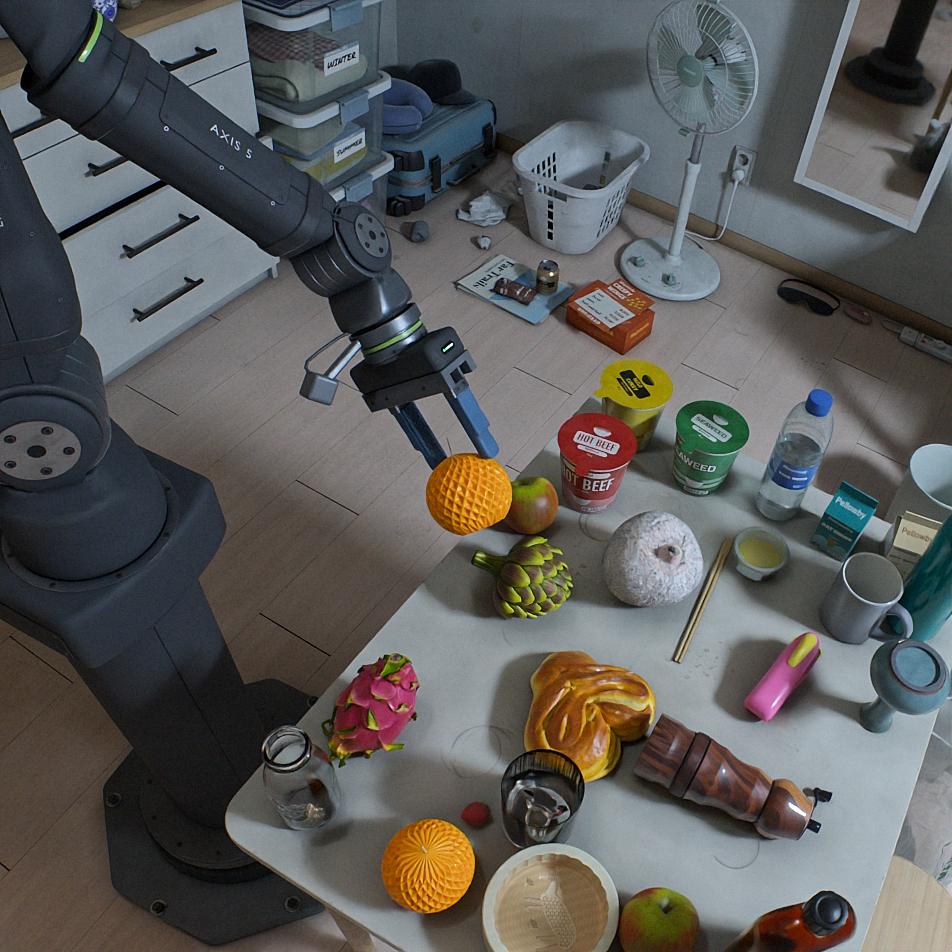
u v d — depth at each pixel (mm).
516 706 928
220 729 1100
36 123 1453
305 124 2041
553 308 2503
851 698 1020
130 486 763
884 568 1057
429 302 2431
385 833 811
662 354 2484
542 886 797
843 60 2257
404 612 975
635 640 1014
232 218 647
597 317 2396
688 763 854
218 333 2185
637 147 2761
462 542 1055
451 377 775
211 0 1709
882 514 2240
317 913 1358
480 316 2435
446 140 2649
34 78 525
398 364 775
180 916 1269
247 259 2207
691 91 2261
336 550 1834
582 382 2339
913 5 2091
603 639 1006
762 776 871
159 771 1121
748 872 859
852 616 1026
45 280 587
